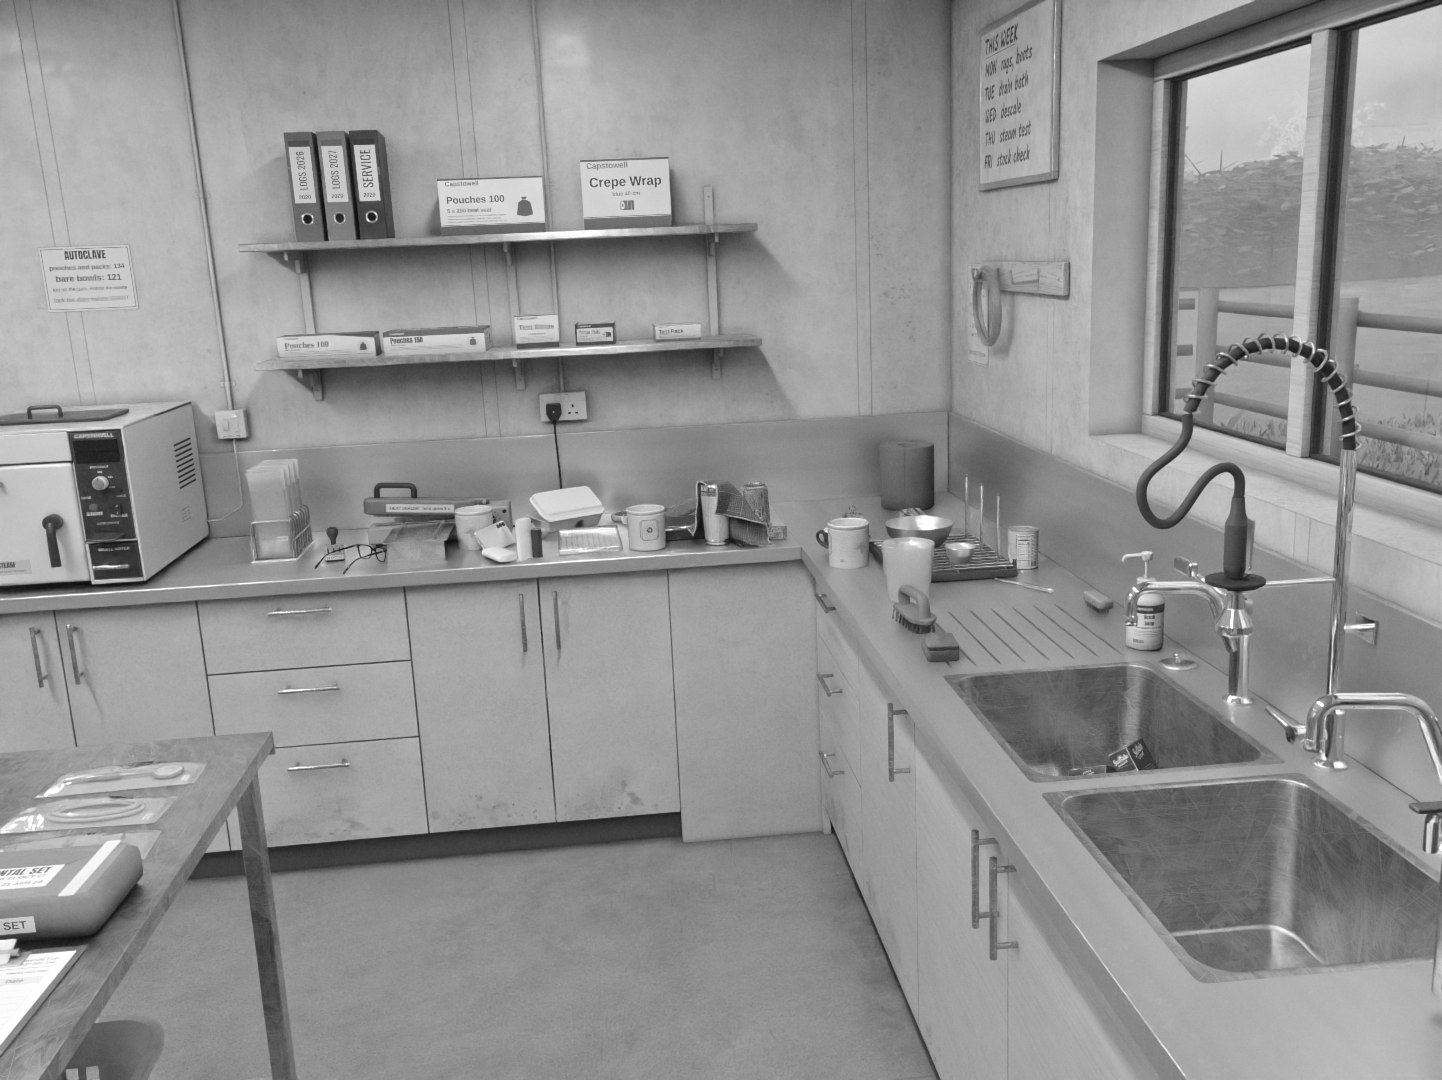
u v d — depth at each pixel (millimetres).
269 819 3700
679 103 3969
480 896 3583
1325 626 2092
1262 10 2327
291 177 3670
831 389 4211
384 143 3860
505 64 3895
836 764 3552
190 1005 3128
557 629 3616
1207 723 2262
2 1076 1393
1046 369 3340
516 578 3572
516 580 3618
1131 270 3006
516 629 3650
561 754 3745
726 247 4078
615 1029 2945
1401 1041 1343
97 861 1744
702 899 3508
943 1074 2533
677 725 3762
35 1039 1456
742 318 4132
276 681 3613
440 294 4022
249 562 3741
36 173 3834
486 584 3612
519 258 4022
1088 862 1742
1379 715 1963
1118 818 1965
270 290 3970
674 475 4207
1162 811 1970
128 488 3450
